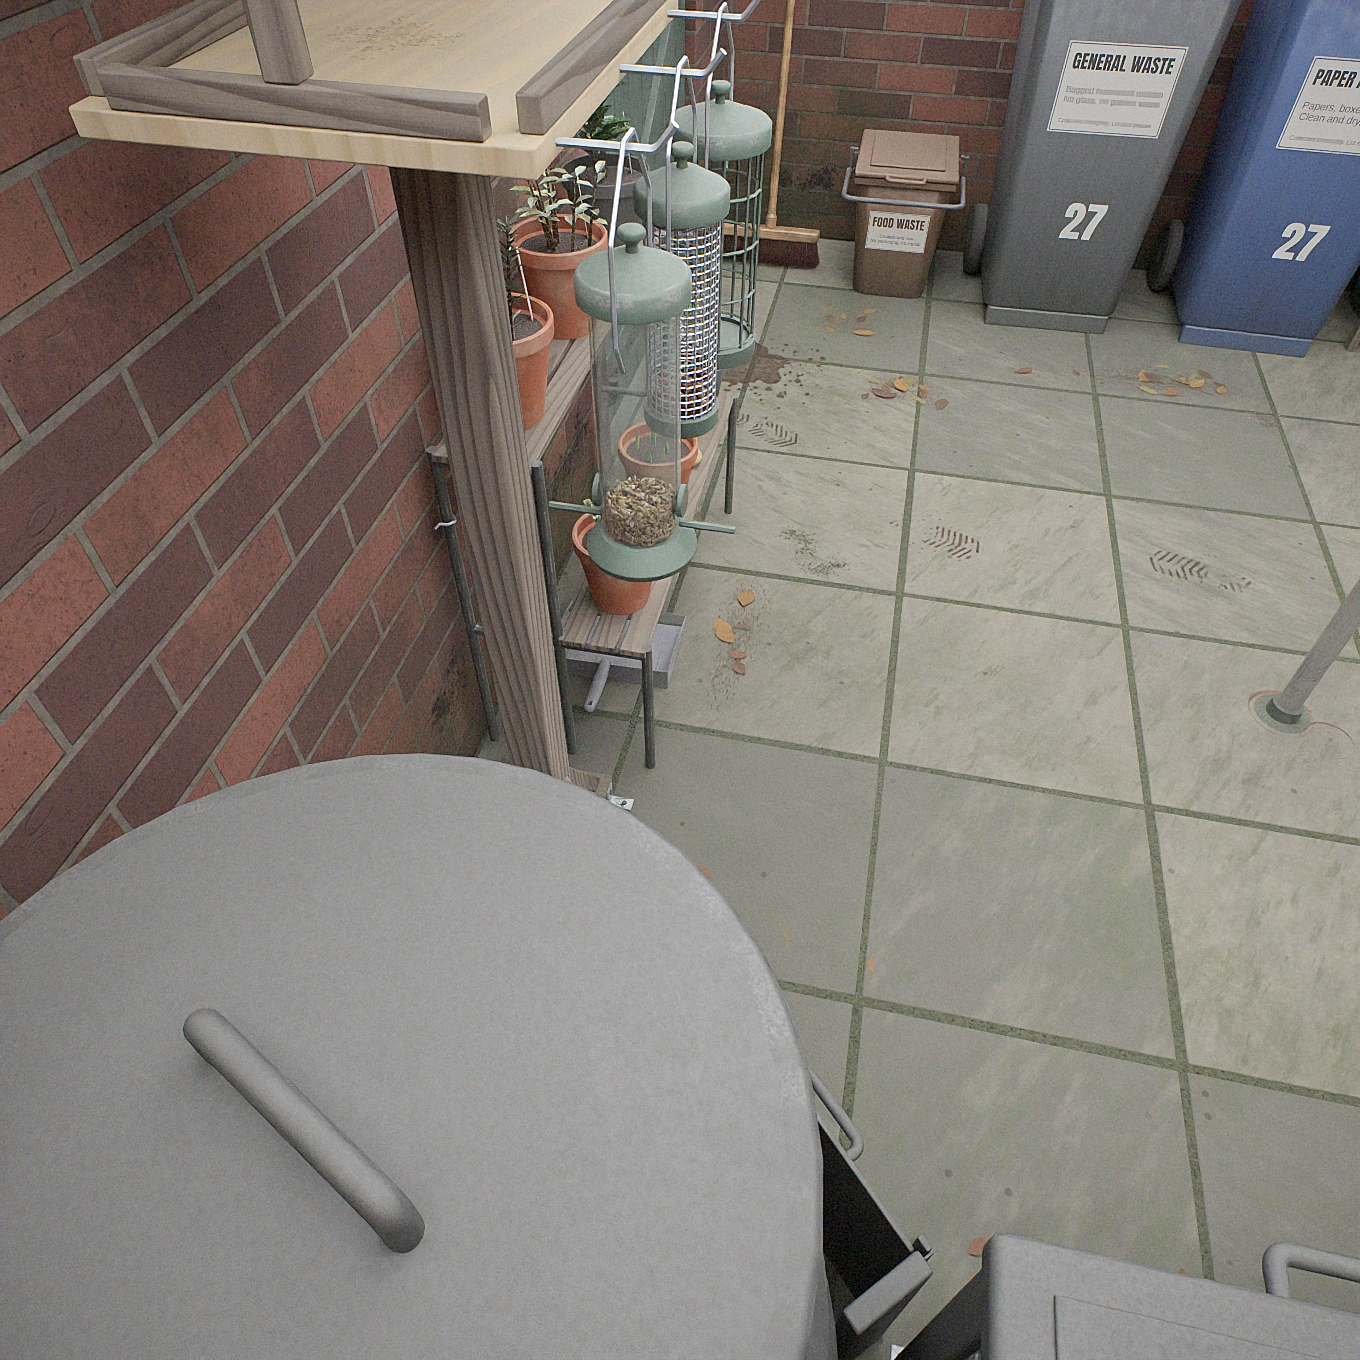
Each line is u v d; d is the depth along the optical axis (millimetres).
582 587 1616
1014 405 2565
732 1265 447
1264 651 1949
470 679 1671
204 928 549
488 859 587
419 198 757
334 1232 443
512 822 610
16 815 754
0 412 683
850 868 1598
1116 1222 1245
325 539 1134
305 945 541
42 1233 444
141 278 791
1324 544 2184
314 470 1088
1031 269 2730
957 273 3092
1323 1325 667
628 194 1613
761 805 1682
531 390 1314
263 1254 437
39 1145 470
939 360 2722
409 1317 422
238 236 899
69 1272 433
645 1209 457
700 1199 463
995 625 1994
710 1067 507
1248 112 2406
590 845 601
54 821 793
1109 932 1523
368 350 1161
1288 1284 697
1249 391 2623
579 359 1494
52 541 745
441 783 633
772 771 1733
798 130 3046
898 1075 1369
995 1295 681
